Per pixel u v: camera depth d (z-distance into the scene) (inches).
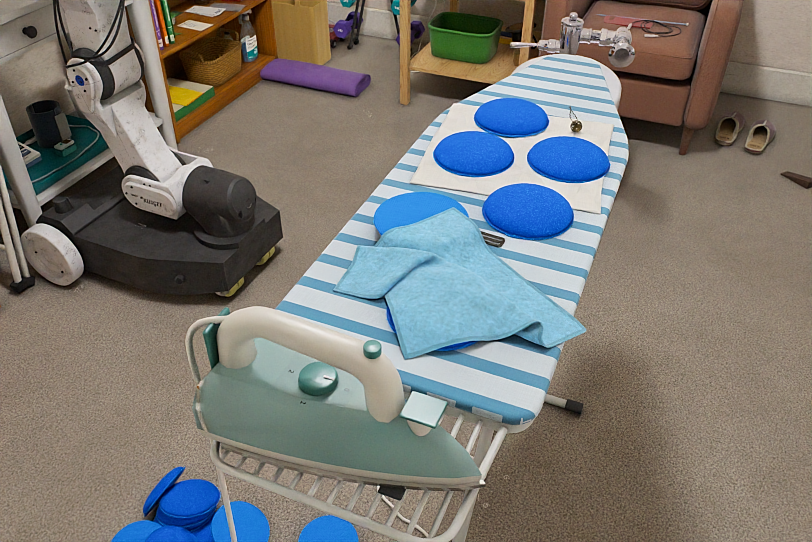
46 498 63.79
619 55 74.46
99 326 81.17
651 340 79.56
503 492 64.35
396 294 32.90
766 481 65.29
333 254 36.37
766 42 122.59
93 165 93.76
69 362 76.78
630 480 65.35
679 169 108.32
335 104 125.33
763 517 62.43
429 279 33.09
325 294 33.94
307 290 34.17
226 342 26.19
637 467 66.46
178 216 81.90
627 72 107.68
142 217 86.36
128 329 80.79
